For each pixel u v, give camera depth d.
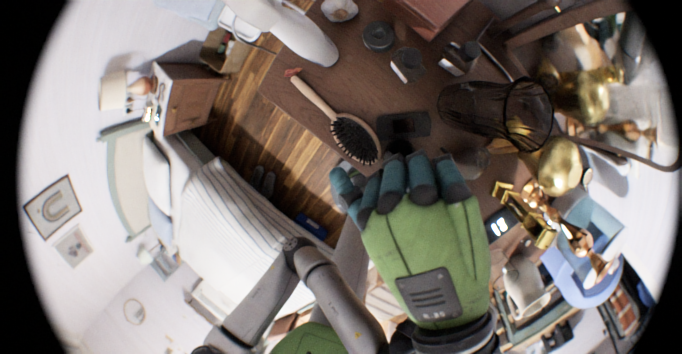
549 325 0.635
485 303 0.081
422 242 0.091
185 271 2.069
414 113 0.307
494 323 0.162
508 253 0.377
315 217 1.540
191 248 1.283
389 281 0.107
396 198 0.106
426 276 0.090
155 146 1.003
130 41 0.384
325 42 0.221
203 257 1.270
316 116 0.350
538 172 0.201
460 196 0.088
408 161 0.137
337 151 0.369
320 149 1.306
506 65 0.222
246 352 0.230
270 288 0.334
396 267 0.100
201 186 0.959
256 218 1.063
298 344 0.296
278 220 1.183
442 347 0.072
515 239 0.358
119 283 0.960
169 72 0.728
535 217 0.196
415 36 0.259
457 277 0.084
